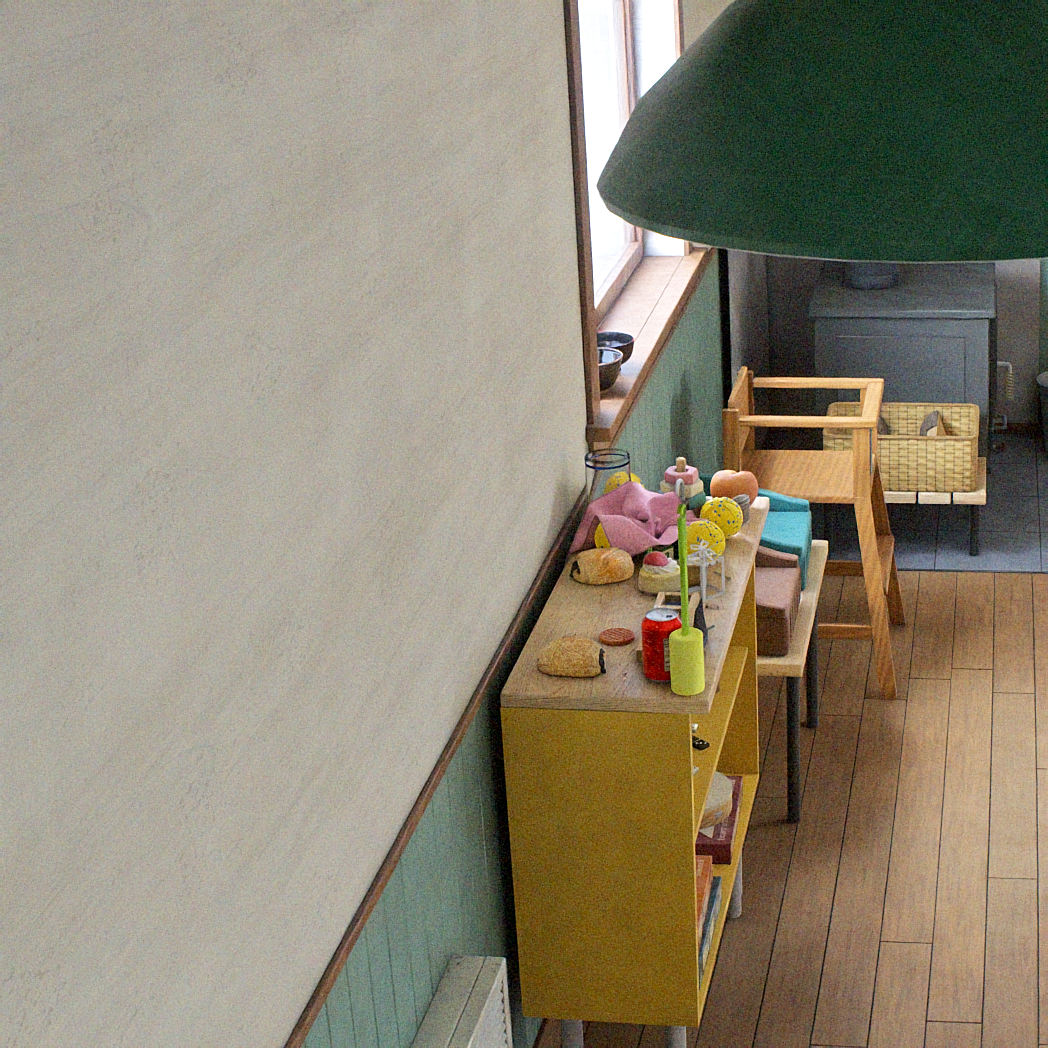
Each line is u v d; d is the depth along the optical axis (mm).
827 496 5212
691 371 5572
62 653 1816
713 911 3713
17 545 1726
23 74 1709
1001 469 6805
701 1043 3947
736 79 984
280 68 2342
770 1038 3946
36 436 1758
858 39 954
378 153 2727
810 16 975
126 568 1953
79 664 1851
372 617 2744
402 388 2863
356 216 2639
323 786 2550
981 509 6478
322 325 2516
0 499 1694
